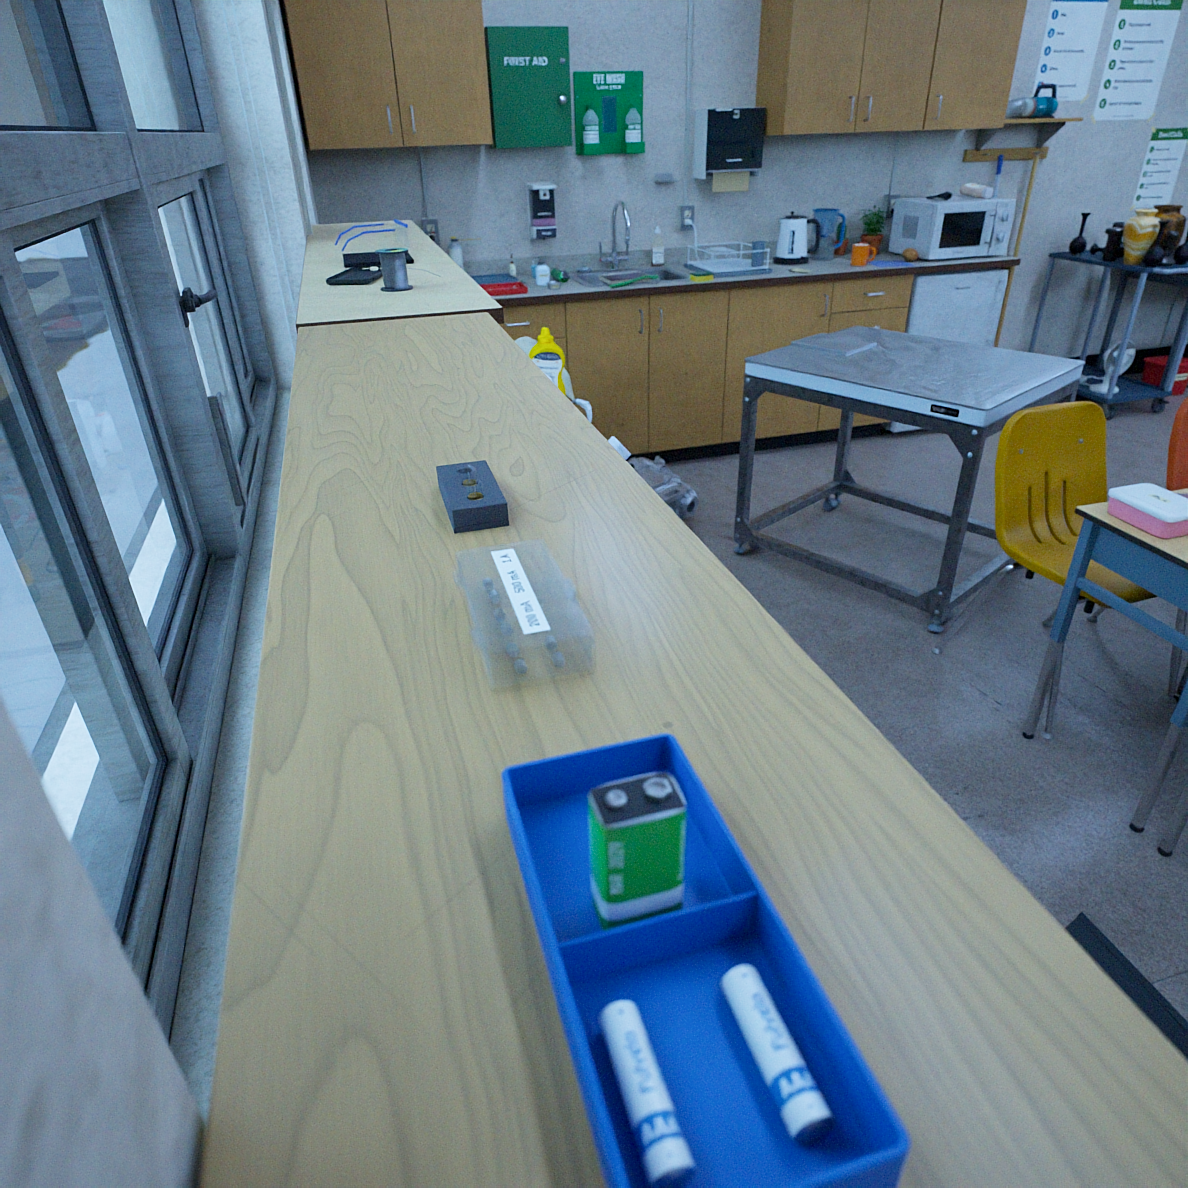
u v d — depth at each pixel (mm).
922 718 2408
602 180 4015
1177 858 1935
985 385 2608
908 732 2355
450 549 490
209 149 1521
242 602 1103
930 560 3265
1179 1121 203
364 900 267
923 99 3961
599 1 3661
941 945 248
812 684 364
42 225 706
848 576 2977
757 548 3393
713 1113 205
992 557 3275
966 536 3444
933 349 3028
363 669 383
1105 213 4900
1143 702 2449
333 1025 230
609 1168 183
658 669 377
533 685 368
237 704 904
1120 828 2020
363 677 377
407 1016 232
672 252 4259
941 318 4226
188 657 916
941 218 4035
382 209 3803
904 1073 215
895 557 3295
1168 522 1817
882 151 4341
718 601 429
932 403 2511
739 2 3821
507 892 269
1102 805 2089
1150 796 1950
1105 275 4993
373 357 912
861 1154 197
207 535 1121
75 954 162
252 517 1309
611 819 231
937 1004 231
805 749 327
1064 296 5093
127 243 939
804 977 218
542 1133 204
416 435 675
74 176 683
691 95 3949
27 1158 133
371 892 270
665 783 240
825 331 4088
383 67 3289
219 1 1645
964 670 2612
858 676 2597
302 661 390
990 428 2468
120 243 937
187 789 734
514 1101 211
